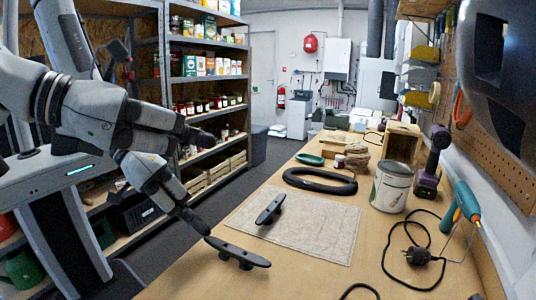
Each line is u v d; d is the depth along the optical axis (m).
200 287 0.339
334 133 1.084
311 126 4.535
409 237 0.451
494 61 0.119
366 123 1.655
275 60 4.383
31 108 0.154
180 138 0.309
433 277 0.338
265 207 0.571
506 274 0.232
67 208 0.717
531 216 0.227
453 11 0.546
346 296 0.326
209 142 0.316
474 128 0.482
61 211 0.694
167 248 1.543
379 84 2.501
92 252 0.832
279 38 4.194
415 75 0.960
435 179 0.594
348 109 4.080
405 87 1.718
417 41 1.244
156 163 0.326
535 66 0.076
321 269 0.384
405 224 0.492
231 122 2.804
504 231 0.298
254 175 2.766
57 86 0.163
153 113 0.218
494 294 0.245
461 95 0.527
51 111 0.164
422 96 0.973
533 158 0.102
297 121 4.048
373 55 2.478
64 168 0.485
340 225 0.504
